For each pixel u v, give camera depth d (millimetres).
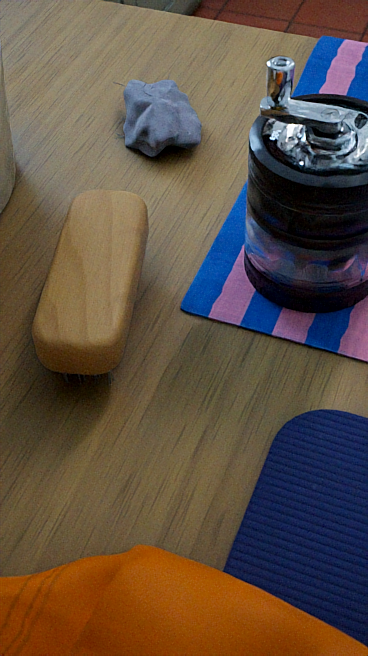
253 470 321
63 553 301
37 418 340
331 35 2228
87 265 349
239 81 495
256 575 289
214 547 301
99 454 328
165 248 403
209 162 446
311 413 332
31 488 319
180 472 322
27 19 550
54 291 340
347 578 287
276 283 365
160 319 374
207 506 312
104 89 494
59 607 280
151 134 441
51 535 306
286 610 262
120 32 535
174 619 255
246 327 367
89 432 335
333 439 324
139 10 553
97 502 314
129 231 362
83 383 351
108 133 465
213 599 260
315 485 311
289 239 342
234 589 265
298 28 2256
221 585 265
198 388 348
